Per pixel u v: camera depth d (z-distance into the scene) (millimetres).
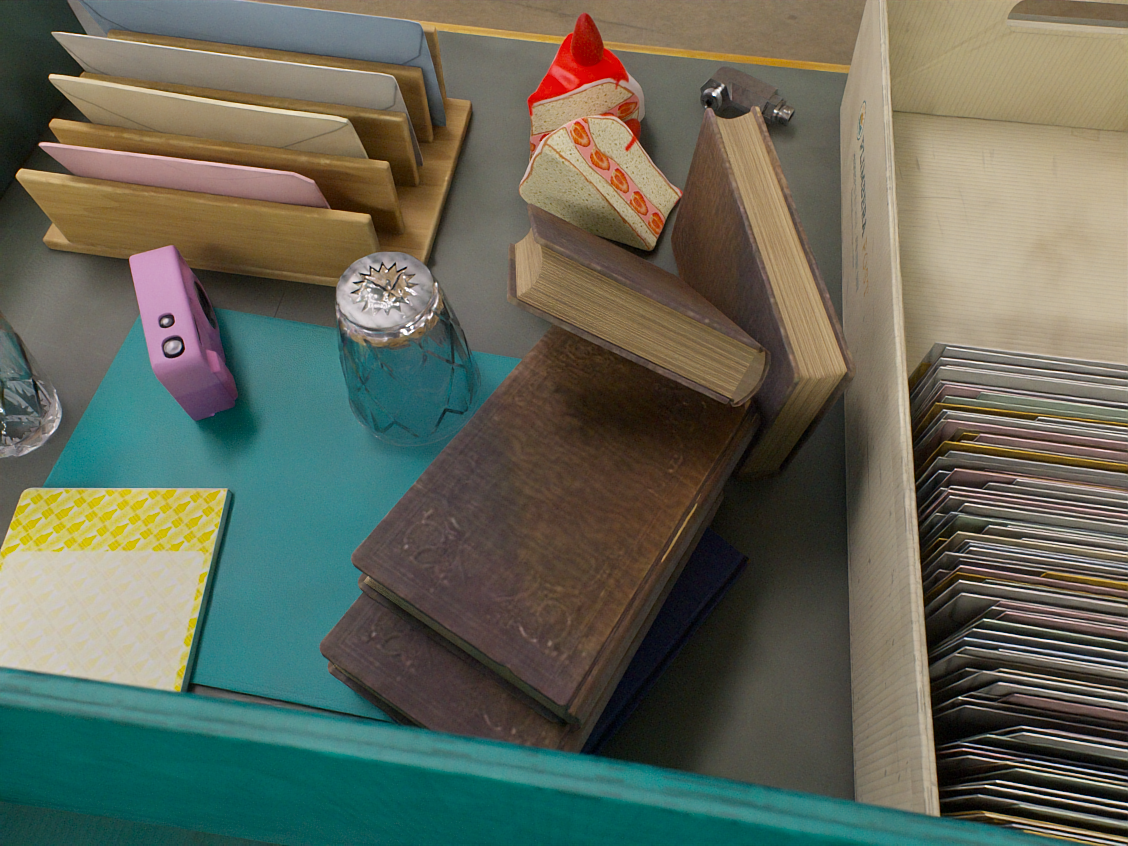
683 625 424
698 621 426
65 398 512
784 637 444
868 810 141
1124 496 374
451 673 356
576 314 352
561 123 585
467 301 552
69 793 297
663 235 582
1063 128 630
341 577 454
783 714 424
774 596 455
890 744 350
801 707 426
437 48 591
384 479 483
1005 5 564
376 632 362
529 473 380
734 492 485
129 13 555
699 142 486
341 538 465
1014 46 585
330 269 538
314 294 554
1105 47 578
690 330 358
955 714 357
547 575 353
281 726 146
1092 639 345
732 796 141
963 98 622
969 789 325
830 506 481
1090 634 351
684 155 621
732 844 161
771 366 407
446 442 496
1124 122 621
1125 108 612
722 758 414
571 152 532
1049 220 585
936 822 140
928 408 417
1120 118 619
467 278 562
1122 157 615
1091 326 540
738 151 462
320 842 337
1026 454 383
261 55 564
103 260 565
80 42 523
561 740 347
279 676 428
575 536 365
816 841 142
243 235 521
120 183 503
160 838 389
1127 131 627
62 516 463
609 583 355
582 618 345
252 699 425
